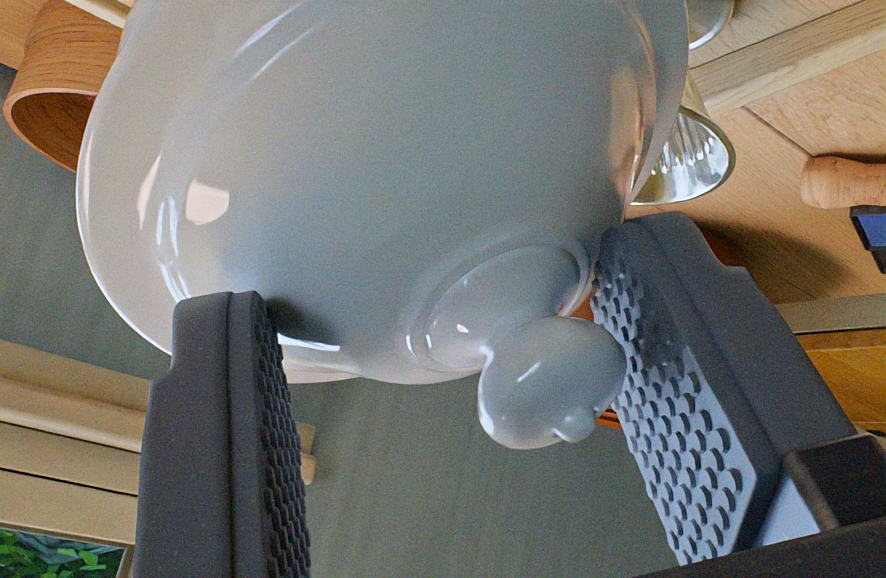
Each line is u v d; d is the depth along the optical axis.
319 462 0.891
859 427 1.407
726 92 0.477
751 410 0.099
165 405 0.102
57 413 0.722
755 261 0.824
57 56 0.591
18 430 0.844
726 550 0.106
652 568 1.165
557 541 1.070
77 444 0.874
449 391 1.003
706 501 0.108
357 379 0.932
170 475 0.094
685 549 0.121
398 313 0.124
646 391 0.126
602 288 0.139
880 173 0.584
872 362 1.055
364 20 0.113
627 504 1.153
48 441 0.858
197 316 0.112
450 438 0.995
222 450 0.096
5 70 0.761
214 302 0.114
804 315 1.086
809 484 0.090
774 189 0.676
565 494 1.089
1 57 0.729
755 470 0.094
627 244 0.123
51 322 0.755
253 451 0.097
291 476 0.121
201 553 0.087
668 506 0.126
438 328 0.126
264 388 0.107
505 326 0.123
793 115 0.572
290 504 0.113
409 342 0.128
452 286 0.122
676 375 0.110
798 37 0.449
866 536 0.080
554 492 1.079
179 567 0.087
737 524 0.101
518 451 1.053
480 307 0.124
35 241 0.756
